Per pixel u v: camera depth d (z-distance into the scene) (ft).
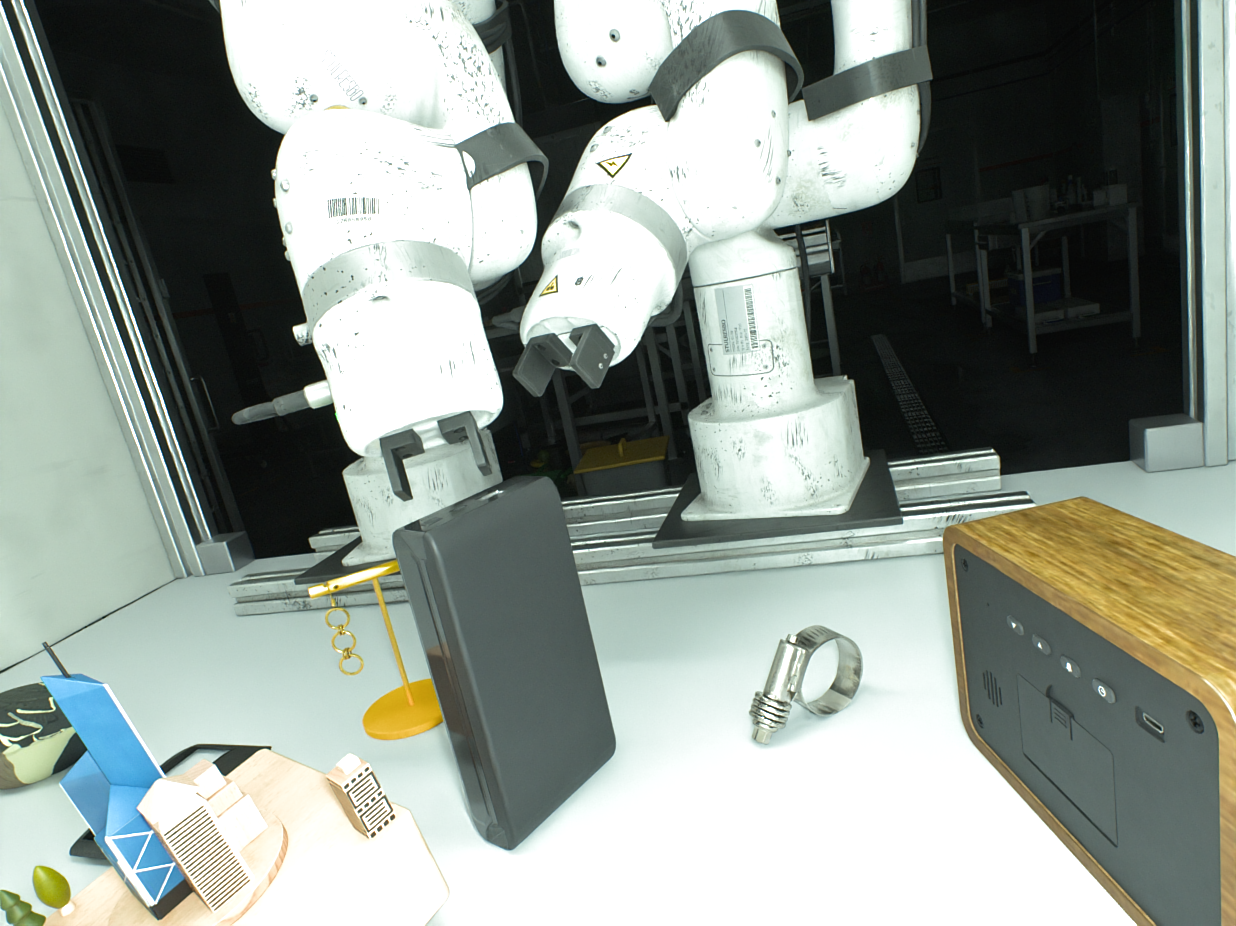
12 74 2.466
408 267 1.100
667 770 1.219
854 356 21.766
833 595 1.690
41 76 2.502
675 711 1.375
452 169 1.191
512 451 18.267
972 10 35.568
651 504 2.338
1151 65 26.242
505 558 1.068
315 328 1.123
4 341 2.407
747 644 1.556
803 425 1.839
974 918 0.861
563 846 1.100
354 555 2.227
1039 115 37.840
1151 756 0.736
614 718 1.392
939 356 19.216
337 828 0.938
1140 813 0.773
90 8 18.195
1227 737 0.628
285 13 1.187
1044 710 0.917
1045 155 38.253
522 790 1.093
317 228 1.110
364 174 1.124
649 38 1.339
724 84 1.243
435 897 0.955
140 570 2.751
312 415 25.798
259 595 2.288
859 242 41.370
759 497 1.889
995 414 13.088
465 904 1.031
